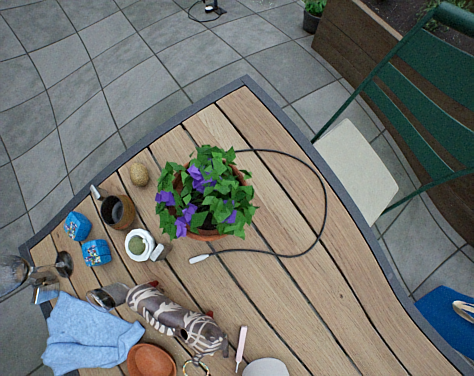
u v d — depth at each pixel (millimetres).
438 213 1135
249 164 459
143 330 381
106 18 1585
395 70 466
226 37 1445
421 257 1079
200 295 408
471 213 985
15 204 1206
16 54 1504
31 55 1502
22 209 1197
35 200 1210
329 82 1342
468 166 446
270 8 1548
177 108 1306
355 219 431
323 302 398
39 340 1019
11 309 1059
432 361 361
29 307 1059
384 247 1106
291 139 470
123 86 1369
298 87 1329
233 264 421
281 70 1360
